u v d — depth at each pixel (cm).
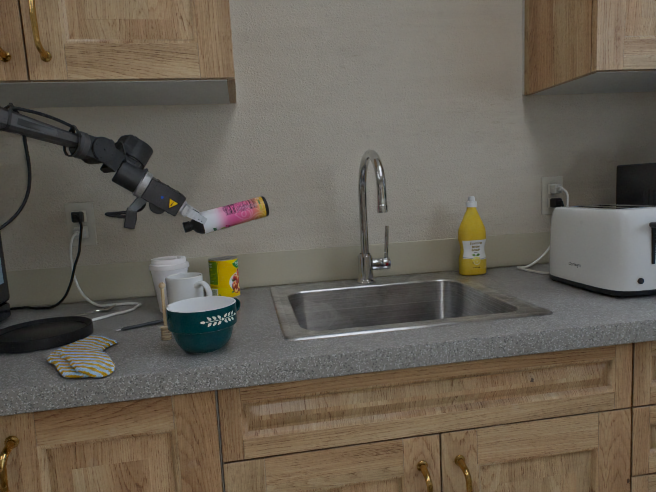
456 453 91.5
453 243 148.6
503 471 94.2
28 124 92.9
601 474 97.2
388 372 87.5
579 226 115.5
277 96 135.8
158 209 114.1
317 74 137.0
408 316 135.3
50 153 128.1
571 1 123.6
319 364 81.0
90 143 102.2
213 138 134.3
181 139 133.0
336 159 140.5
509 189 150.2
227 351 85.1
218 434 84.3
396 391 88.8
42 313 122.4
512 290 119.7
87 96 114.6
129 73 100.3
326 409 86.4
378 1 137.5
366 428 88.0
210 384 78.4
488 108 146.2
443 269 149.0
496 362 90.7
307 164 139.3
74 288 132.2
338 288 132.1
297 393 85.1
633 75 125.4
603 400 95.4
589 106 151.4
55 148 128.2
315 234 141.9
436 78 142.6
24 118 92.4
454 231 148.8
